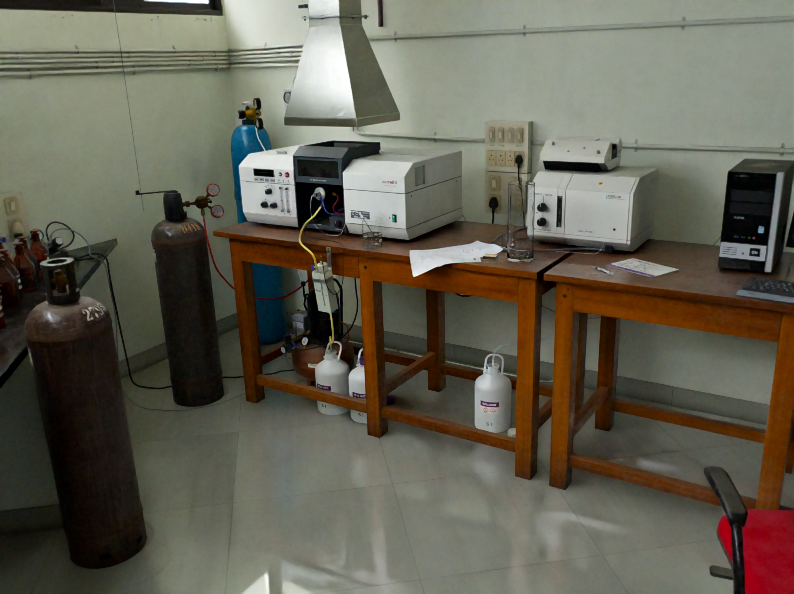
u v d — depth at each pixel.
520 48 3.592
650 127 3.378
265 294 4.539
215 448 3.431
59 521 2.868
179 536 2.805
